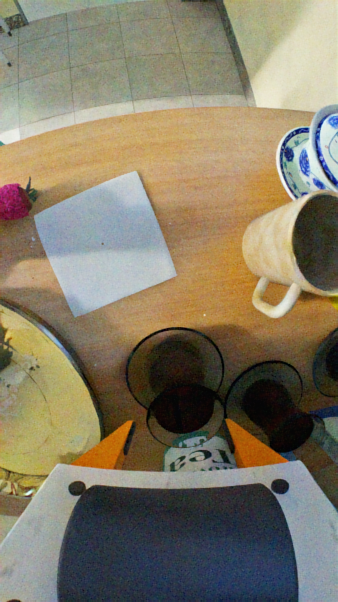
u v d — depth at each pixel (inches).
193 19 35.02
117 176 8.89
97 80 36.99
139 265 9.51
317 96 22.61
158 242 9.40
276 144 9.04
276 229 6.73
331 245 7.85
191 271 9.78
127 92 38.04
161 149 8.81
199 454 9.15
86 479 2.80
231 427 5.41
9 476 10.99
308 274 8.73
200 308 10.07
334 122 6.19
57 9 30.68
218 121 8.72
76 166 8.68
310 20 17.45
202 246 9.63
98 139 8.54
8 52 33.32
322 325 10.69
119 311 9.85
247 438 4.81
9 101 36.02
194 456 9.10
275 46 25.27
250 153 9.06
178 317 10.07
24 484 11.17
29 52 33.95
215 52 37.14
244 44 32.18
